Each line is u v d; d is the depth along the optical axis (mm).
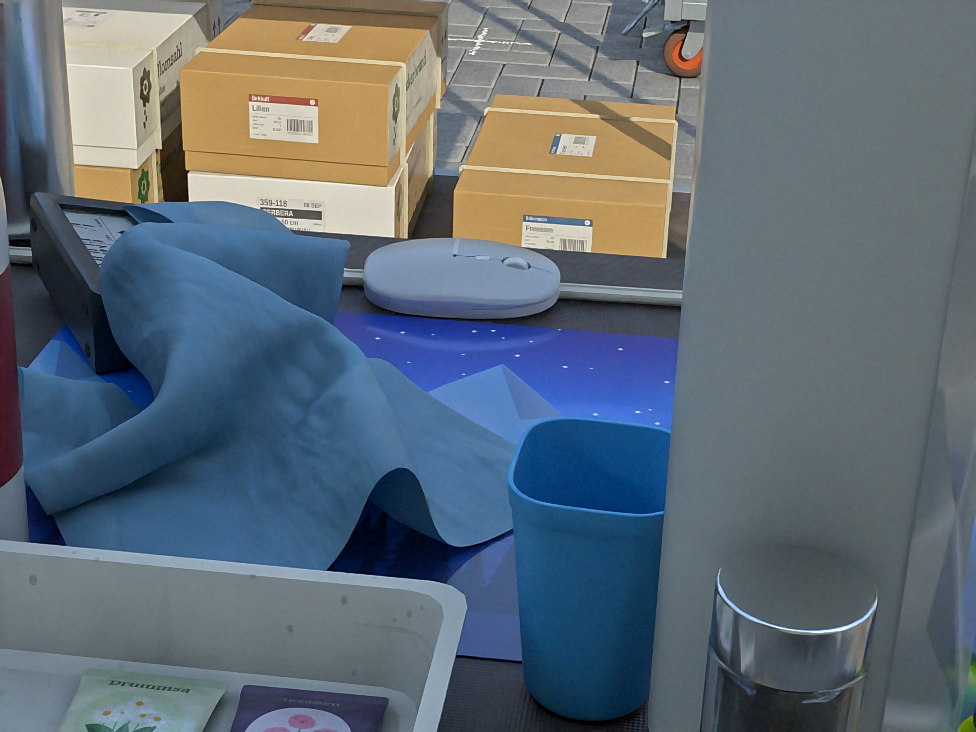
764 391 483
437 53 2767
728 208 474
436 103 2805
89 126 2481
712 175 478
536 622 629
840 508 489
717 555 514
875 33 431
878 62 434
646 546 600
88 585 659
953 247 457
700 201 488
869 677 516
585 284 1008
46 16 998
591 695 637
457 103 4033
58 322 955
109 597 659
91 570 657
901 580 503
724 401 494
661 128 2752
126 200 2516
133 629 661
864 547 494
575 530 598
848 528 491
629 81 4234
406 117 2555
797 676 461
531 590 622
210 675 660
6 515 705
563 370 918
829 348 469
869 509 489
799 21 438
